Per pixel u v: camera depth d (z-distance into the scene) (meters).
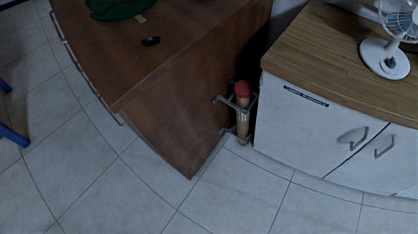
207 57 0.556
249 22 0.784
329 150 0.633
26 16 0.668
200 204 0.561
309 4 0.818
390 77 0.550
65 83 0.614
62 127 0.434
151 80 0.328
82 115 0.563
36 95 0.424
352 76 0.529
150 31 0.416
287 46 0.561
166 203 0.487
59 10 0.291
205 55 0.542
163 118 0.396
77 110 0.561
